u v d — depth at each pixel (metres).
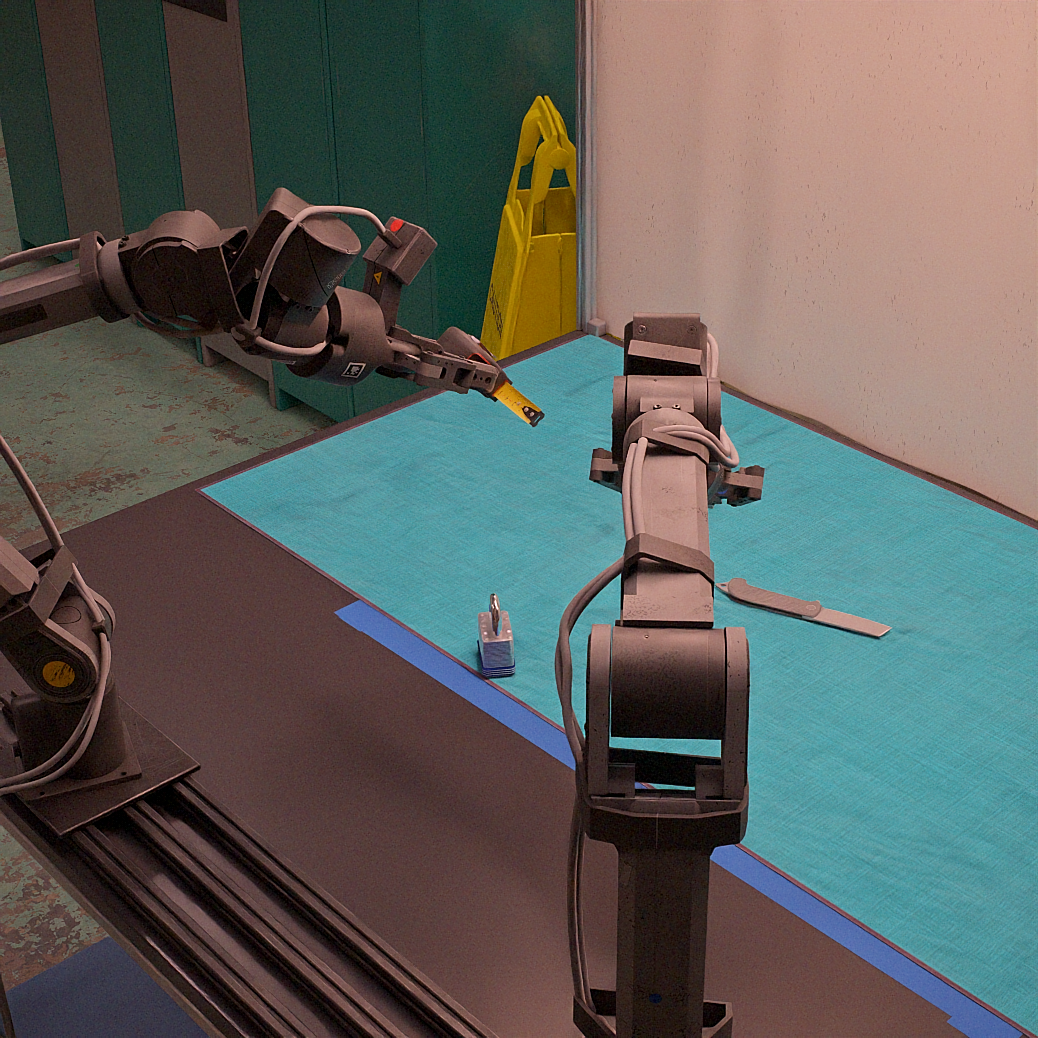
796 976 1.348
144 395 4.021
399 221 1.395
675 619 0.948
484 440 2.104
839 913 1.405
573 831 0.996
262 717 1.644
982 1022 1.303
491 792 1.545
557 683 0.995
